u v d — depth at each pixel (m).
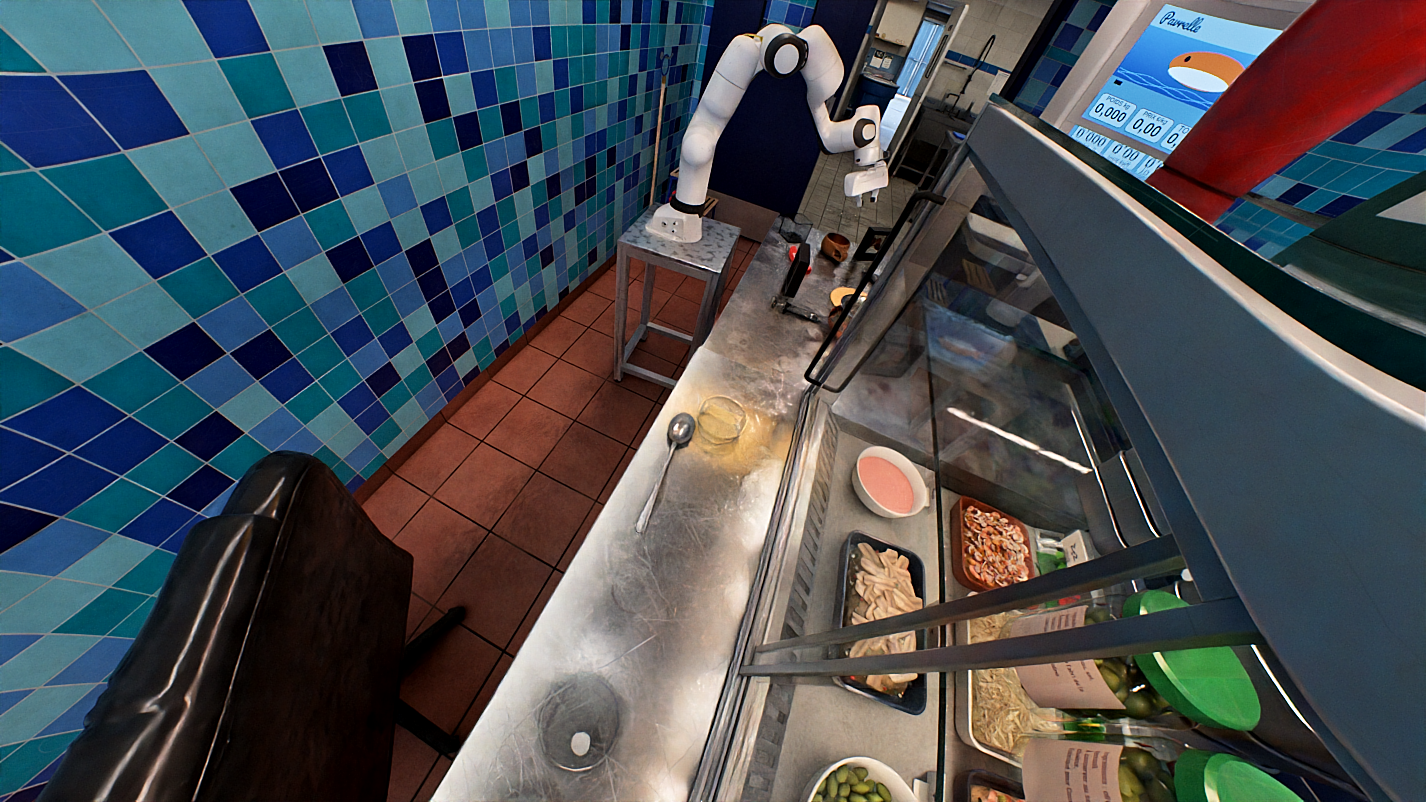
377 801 0.555
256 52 0.628
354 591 0.581
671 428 0.675
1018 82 1.839
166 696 0.256
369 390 1.212
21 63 0.428
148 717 0.245
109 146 0.514
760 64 0.985
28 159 0.456
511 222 1.526
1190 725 0.200
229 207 0.696
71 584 0.647
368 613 0.635
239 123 0.654
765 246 1.277
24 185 0.460
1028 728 0.486
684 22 2.086
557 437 1.686
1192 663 0.155
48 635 0.640
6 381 0.504
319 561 0.459
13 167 0.448
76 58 0.458
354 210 0.942
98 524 0.660
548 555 1.362
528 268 1.759
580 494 1.532
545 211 1.699
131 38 0.490
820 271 1.226
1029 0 3.766
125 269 0.584
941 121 4.511
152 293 0.632
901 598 0.556
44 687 0.659
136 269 0.598
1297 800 0.124
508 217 1.498
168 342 0.682
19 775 0.678
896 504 0.694
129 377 0.640
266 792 0.318
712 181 2.949
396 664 0.705
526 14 1.148
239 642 0.312
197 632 0.288
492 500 1.459
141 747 0.235
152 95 0.533
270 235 0.787
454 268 1.350
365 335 1.122
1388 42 0.182
